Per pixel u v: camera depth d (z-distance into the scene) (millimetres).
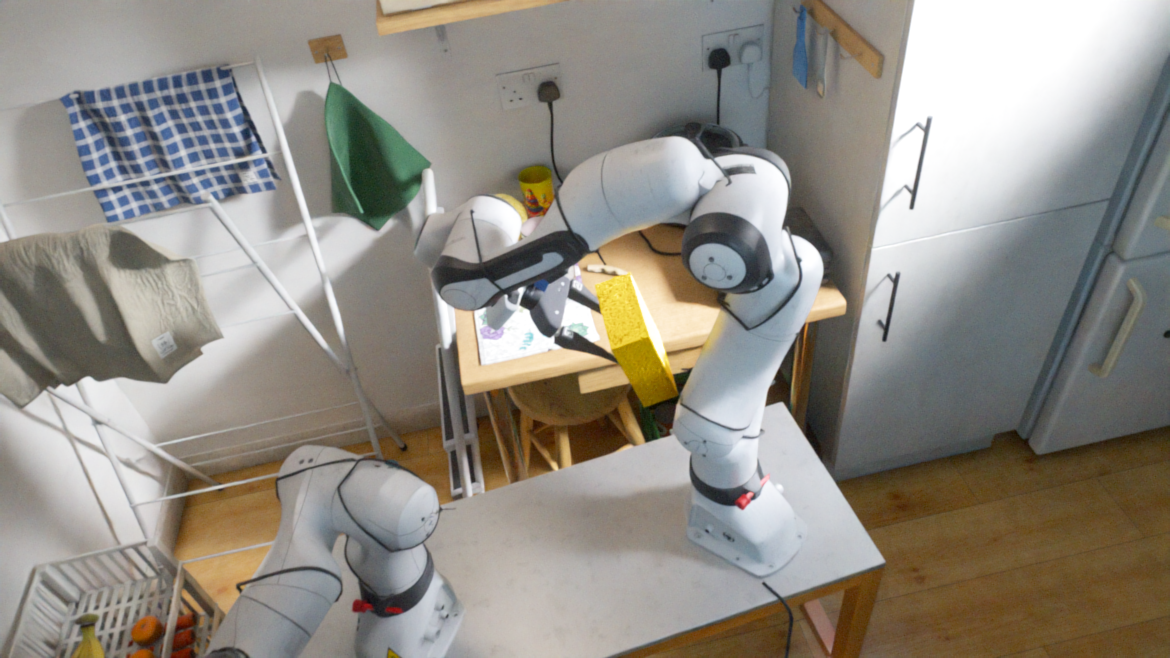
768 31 1863
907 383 1876
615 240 1880
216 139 1743
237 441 2422
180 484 2412
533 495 1543
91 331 1344
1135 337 1884
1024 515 2077
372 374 2343
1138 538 1997
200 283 1406
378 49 1724
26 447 1766
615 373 1673
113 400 2160
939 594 1950
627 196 995
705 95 1942
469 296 1135
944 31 1285
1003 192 1536
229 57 1678
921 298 1691
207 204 1271
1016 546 2017
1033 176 1523
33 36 1583
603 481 1549
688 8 1791
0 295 1292
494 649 1328
